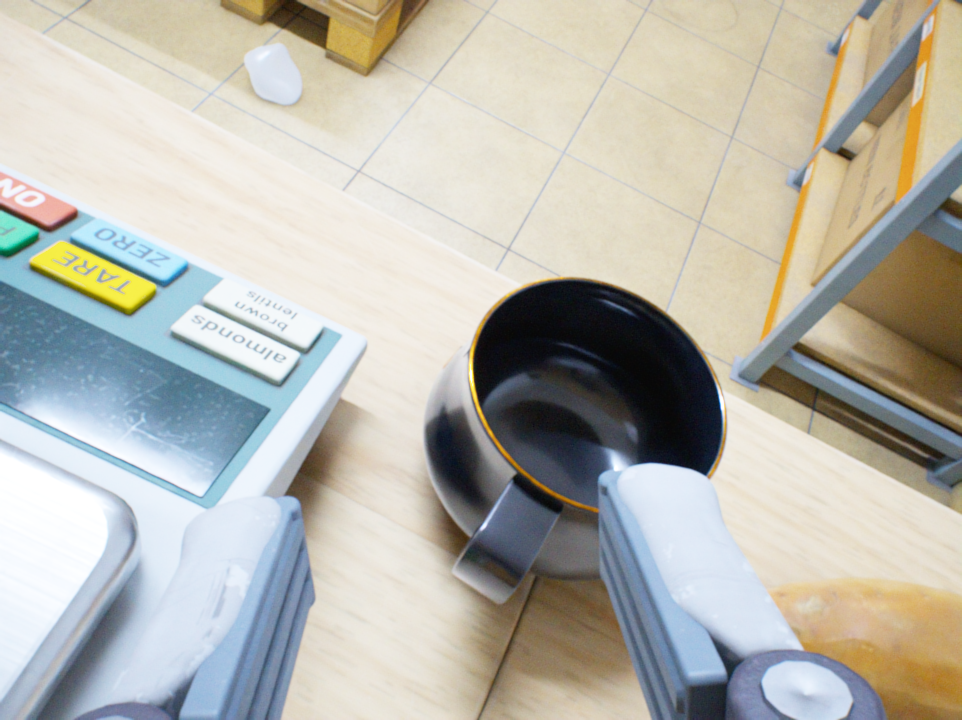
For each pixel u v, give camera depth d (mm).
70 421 223
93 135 356
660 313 294
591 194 1755
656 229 1748
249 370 262
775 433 364
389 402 323
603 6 2144
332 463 304
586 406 336
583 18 2093
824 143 1840
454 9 1978
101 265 272
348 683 265
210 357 262
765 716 65
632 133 1898
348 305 343
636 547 88
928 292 1491
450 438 274
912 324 1554
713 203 1839
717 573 82
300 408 260
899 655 269
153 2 1731
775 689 66
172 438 231
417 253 367
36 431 218
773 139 2022
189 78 1641
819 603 279
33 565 178
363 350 297
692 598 78
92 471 215
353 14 1666
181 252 299
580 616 297
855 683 67
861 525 349
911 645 271
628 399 332
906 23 1914
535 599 296
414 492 306
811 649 271
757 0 2357
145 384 243
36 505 185
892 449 1587
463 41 1922
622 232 1717
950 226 1196
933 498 1548
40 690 170
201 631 79
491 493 263
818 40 2324
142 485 217
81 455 217
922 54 1486
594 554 267
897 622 275
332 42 1736
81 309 258
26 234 270
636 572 87
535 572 274
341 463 305
